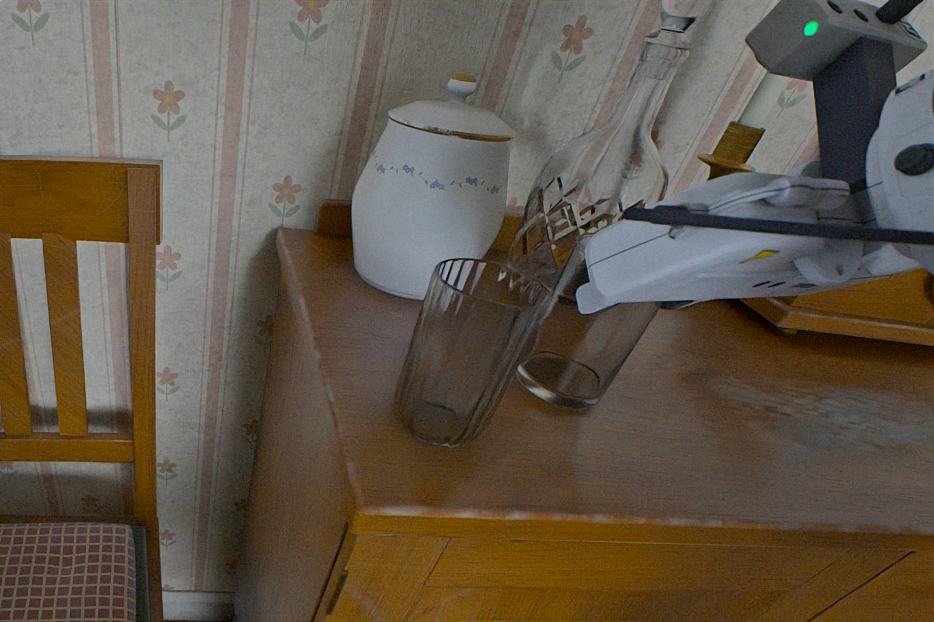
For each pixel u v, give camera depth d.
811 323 0.484
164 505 0.984
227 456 0.897
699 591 0.409
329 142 0.554
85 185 0.552
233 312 0.709
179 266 0.663
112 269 0.665
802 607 0.415
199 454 0.894
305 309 0.468
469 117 0.389
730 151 0.443
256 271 0.666
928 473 0.362
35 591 0.684
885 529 0.319
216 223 0.623
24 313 0.709
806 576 0.381
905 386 0.454
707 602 0.417
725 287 0.267
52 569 0.712
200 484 0.945
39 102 0.526
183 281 0.677
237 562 1.105
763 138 0.521
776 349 0.484
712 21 0.451
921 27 0.436
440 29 0.473
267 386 0.734
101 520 0.846
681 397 0.409
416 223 0.429
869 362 0.482
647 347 0.463
